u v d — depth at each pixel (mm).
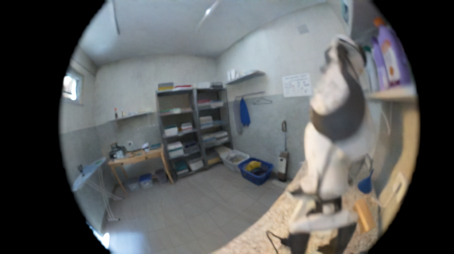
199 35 1415
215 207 1141
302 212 275
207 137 2242
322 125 106
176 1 472
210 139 2297
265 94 1640
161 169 1673
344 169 104
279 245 163
